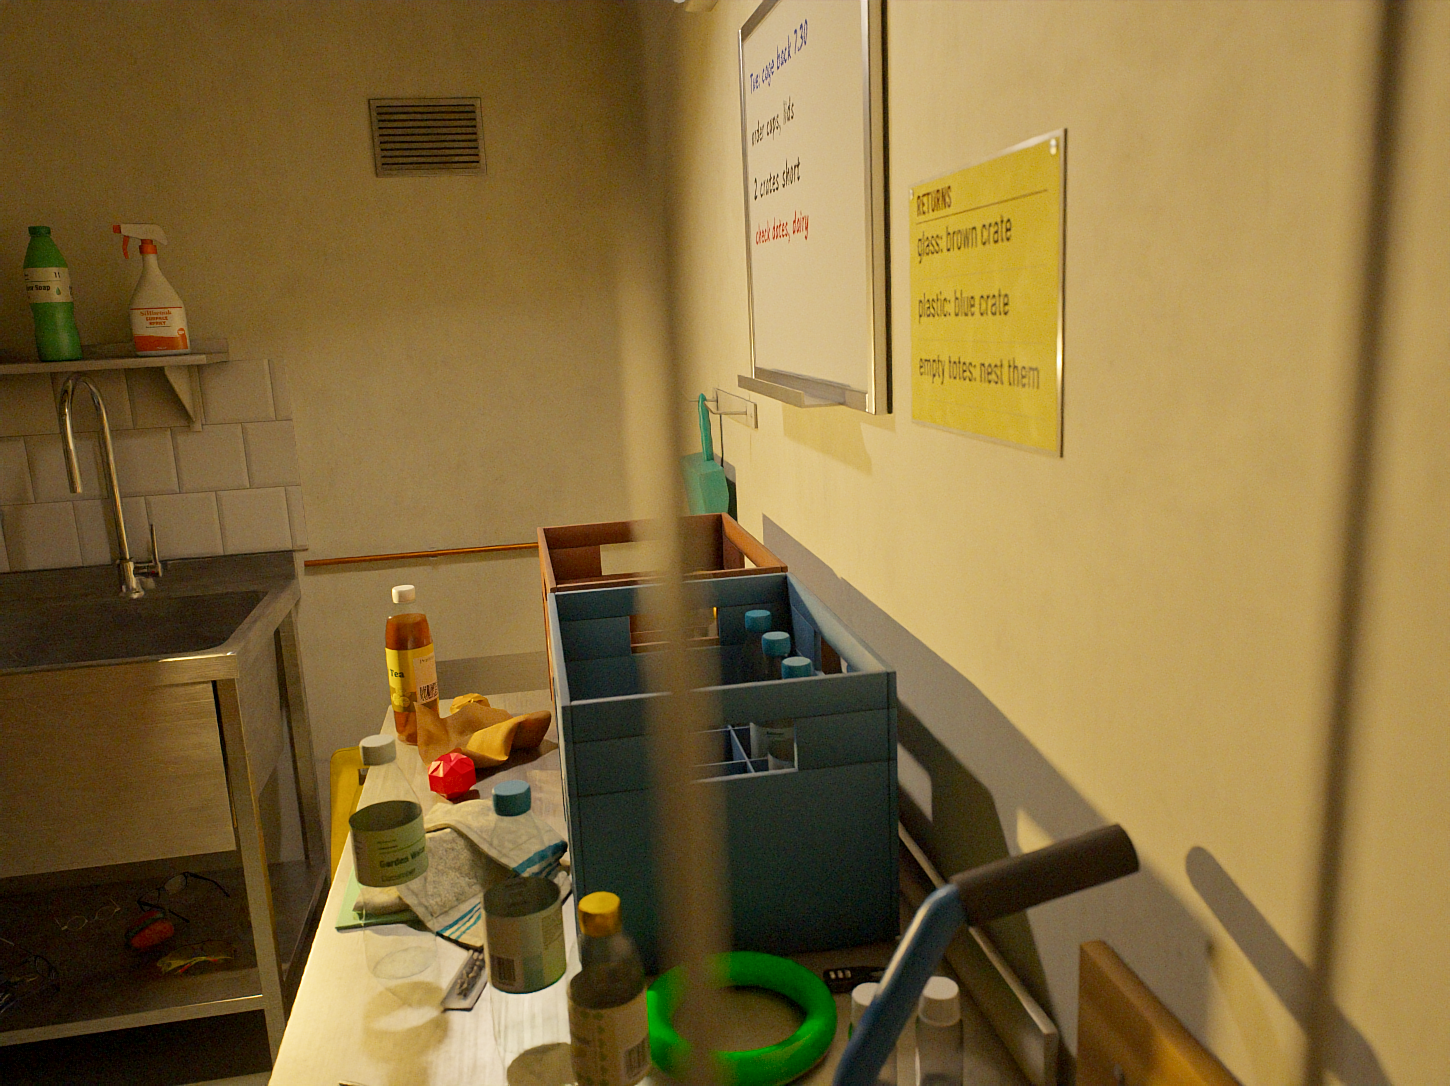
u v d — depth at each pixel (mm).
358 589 2671
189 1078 2276
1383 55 114
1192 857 665
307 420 2574
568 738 969
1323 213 515
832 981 994
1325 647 129
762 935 1042
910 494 1105
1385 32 114
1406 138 116
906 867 1137
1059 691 820
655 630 112
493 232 2565
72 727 2019
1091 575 758
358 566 2660
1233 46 568
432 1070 918
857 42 1114
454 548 2692
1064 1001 854
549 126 2542
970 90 887
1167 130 630
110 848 2075
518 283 2598
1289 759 570
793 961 997
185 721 2053
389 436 2613
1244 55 560
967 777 1015
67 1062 2343
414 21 2449
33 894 2638
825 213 1275
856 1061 675
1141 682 706
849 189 1179
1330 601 128
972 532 957
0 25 2311
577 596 1345
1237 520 597
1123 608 720
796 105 1360
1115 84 679
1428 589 473
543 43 2505
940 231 966
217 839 2107
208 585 2579
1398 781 498
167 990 2232
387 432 2611
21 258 2402
